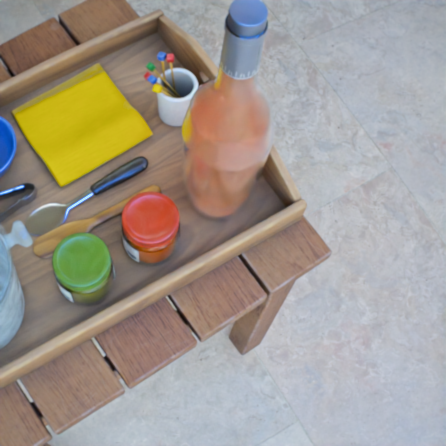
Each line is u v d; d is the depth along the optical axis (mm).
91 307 753
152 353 747
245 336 1109
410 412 1184
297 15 1454
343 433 1169
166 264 772
